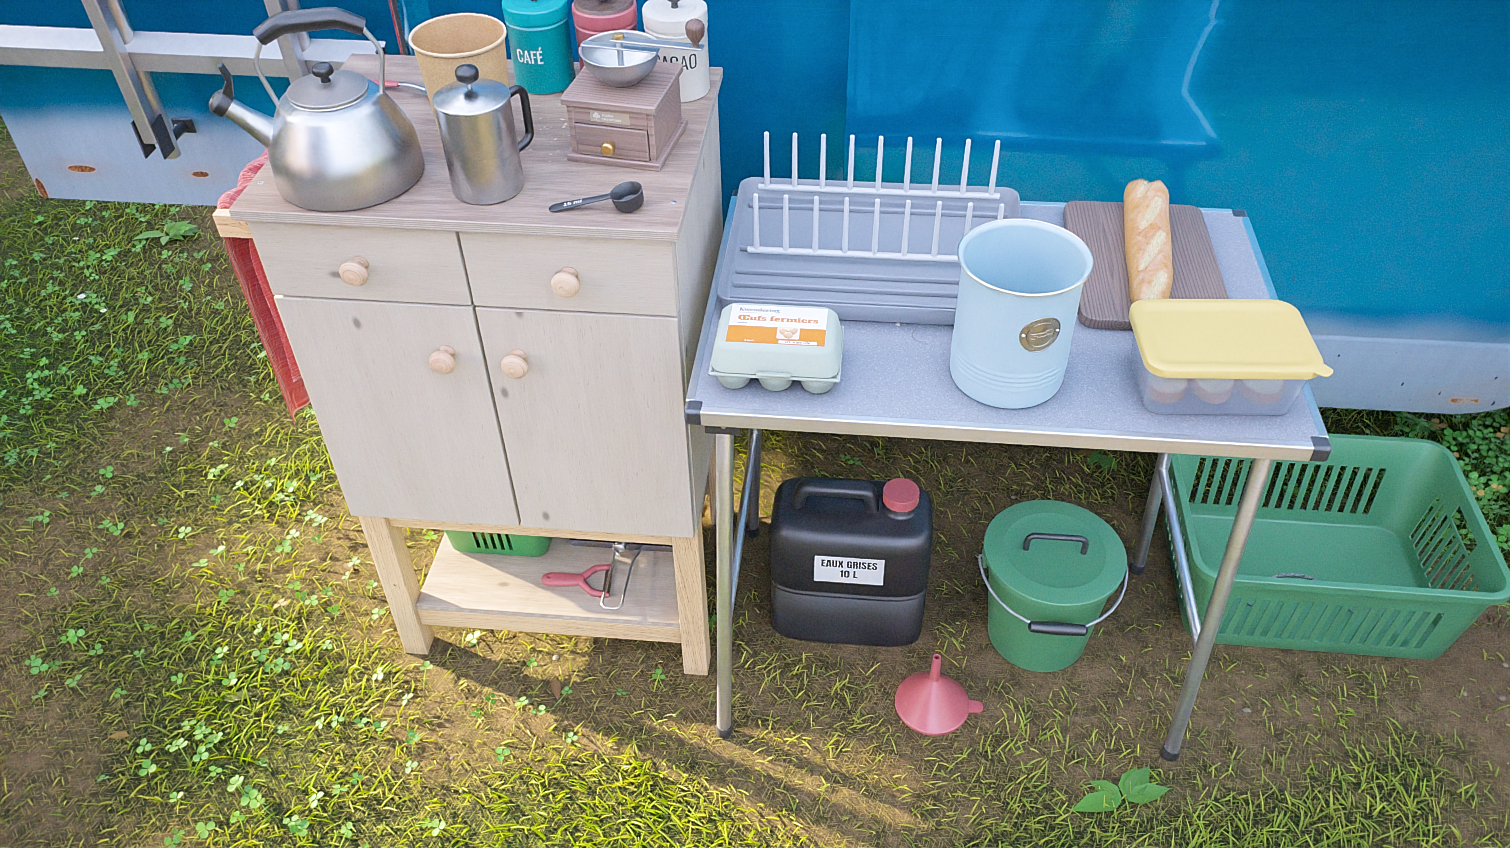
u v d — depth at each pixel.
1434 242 1.838
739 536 1.879
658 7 1.561
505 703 1.972
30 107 2.204
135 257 2.943
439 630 2.085
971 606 2.108
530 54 1.591
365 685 2.003
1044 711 1.947
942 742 1.907
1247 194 1.813
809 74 1.837
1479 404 2.049
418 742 1.920
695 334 1.627
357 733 1.935
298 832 1.776
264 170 1.490
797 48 1.813
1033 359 1.360
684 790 1.850
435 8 1.831
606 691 1.986
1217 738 1.907
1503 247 1.833
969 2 1.656
